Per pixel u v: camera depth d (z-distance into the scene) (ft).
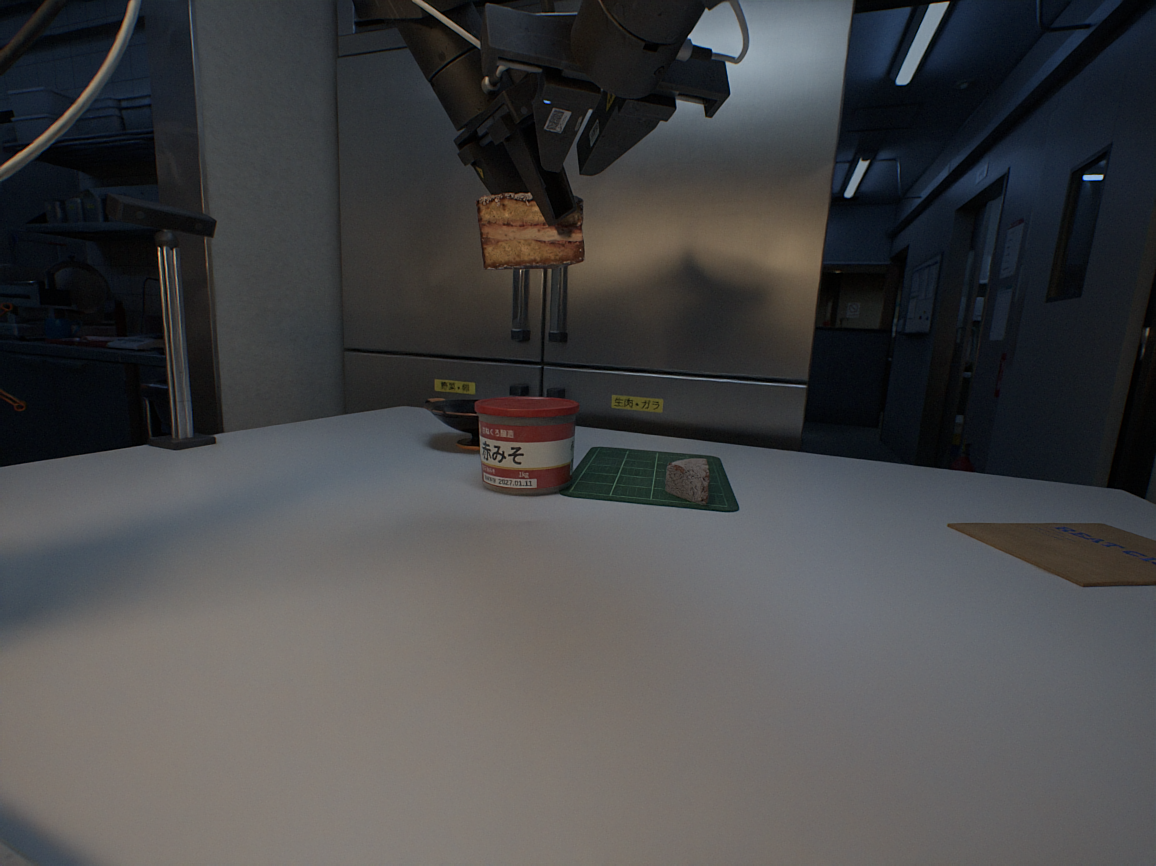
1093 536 1.924
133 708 0.868
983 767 0.837
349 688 0.942
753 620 1.246
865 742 0.877
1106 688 1.057
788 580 1.468
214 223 2.603
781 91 3.357
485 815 0.710
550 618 1.208
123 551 1.432
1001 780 0.814
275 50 3.995
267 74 3.955
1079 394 6.095
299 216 4.339
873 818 0.736
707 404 3.790
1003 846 0.704
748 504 2.143
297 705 0.894
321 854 0.646
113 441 7.137
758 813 0.734
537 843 0.674
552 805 0.730
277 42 4.004
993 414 9.625
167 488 1.966
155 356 6.567
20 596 1.184
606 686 0.984
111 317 9.439
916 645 1.176
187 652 1.019
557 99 1.012
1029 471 7.110
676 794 0.758
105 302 9.690
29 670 0.945
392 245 4.461
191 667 0.976
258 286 4.064
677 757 0.825
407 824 0.691
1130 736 0.924
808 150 3.355
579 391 4.097
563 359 4.103
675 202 3.664
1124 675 1.104
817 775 0.805
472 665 1.025
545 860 0.653
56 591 1.213
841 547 1.732
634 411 3.975
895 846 0.696
